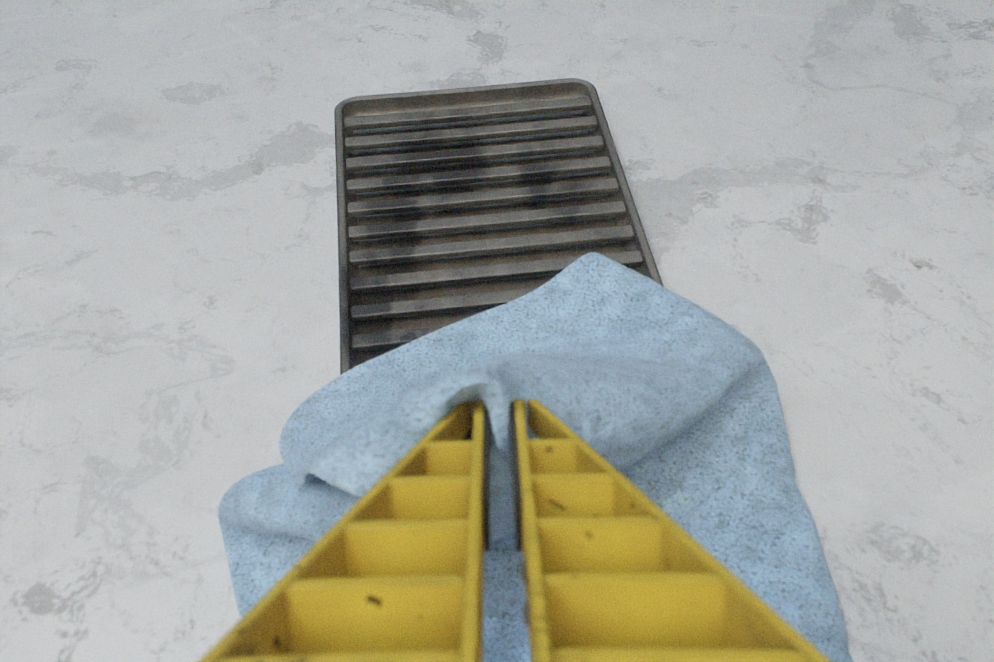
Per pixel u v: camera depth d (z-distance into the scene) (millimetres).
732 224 318
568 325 266
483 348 264
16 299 302
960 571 232
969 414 262
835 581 230
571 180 332
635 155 345
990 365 274
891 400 266
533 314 273
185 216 328
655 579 100
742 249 309
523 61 390
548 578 101
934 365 274
